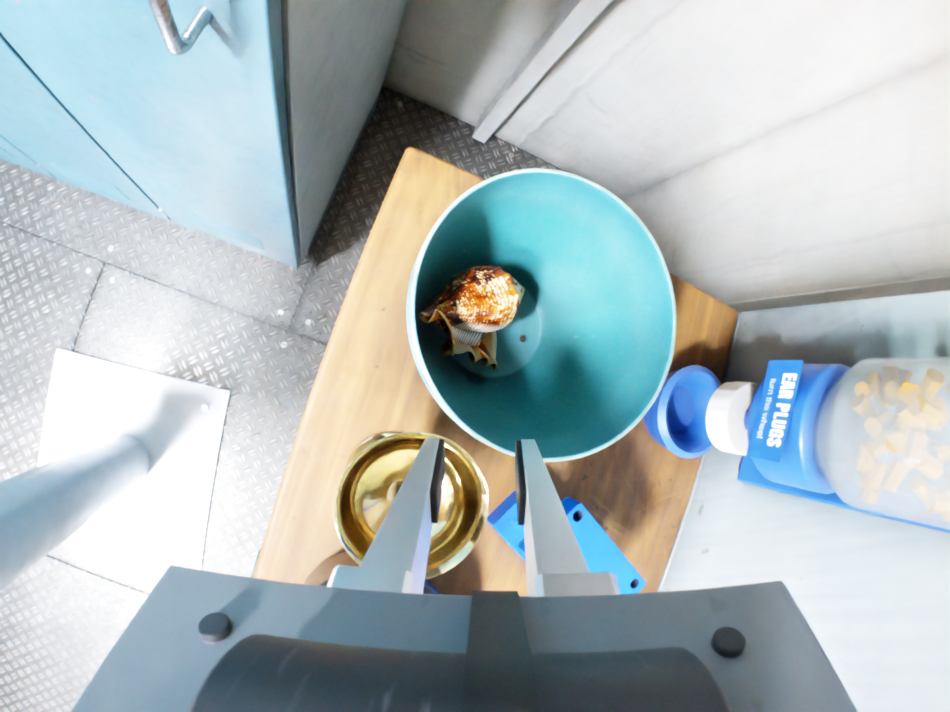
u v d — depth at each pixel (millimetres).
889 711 218
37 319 959
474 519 310
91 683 60
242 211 706
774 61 721
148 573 1028
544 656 61
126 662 65
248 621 78
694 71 832
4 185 923
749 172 934
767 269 817
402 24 967
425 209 399
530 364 416
